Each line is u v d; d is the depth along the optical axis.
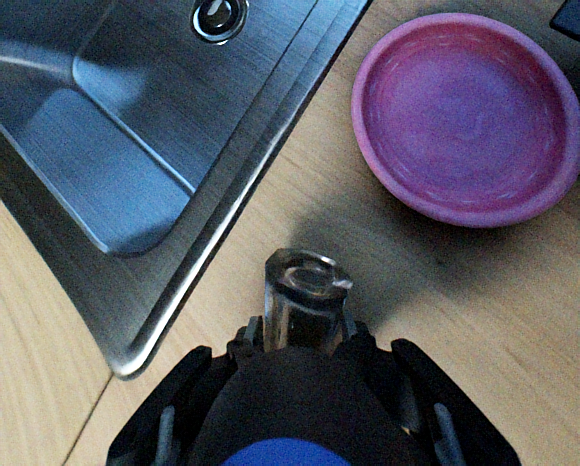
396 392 0.187
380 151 0.255
